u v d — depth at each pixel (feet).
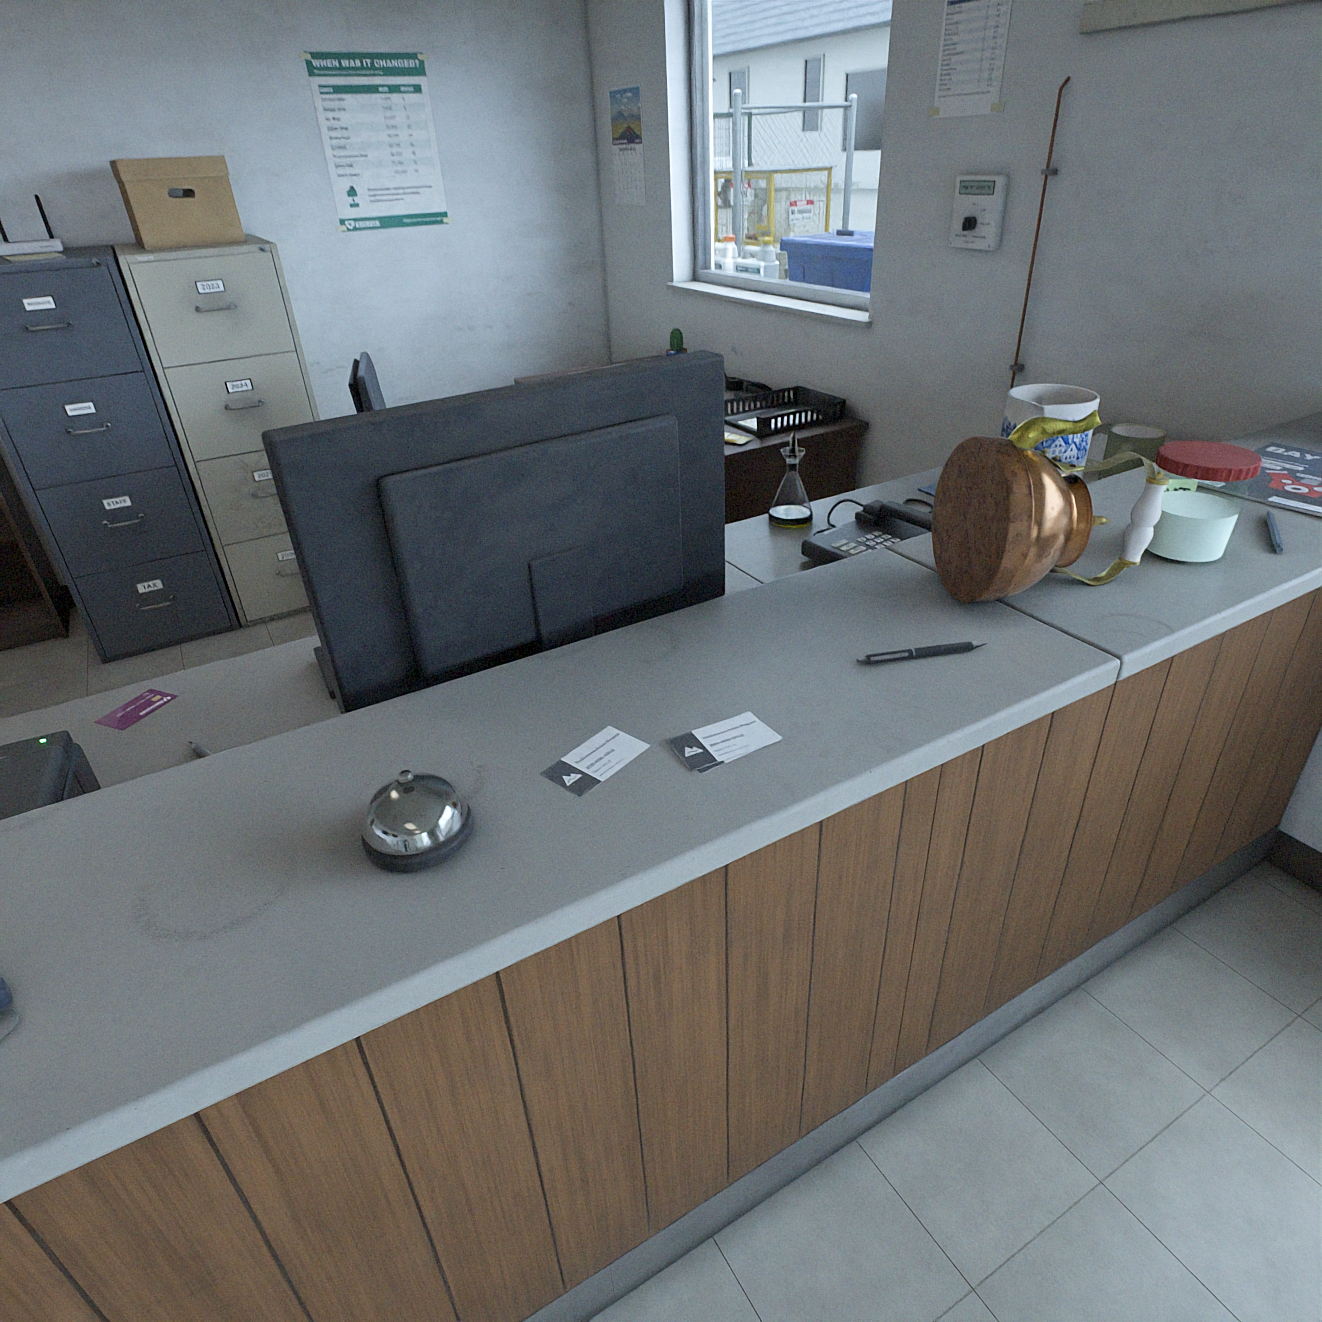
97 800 2.382
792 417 9.392
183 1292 2.776
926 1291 4.332
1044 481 2.843
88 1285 2.563
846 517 5.335
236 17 9.885
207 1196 2.651
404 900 2.015
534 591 3.034
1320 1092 5.137
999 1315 4.232
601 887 2.025
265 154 10.568
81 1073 1.660
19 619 10.704
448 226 11.962
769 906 3.534
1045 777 4.286
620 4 10.952
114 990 1.825
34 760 2.756
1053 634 2.960
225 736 3.544
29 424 8.879
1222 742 5.275
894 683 2.733
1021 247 7.066
